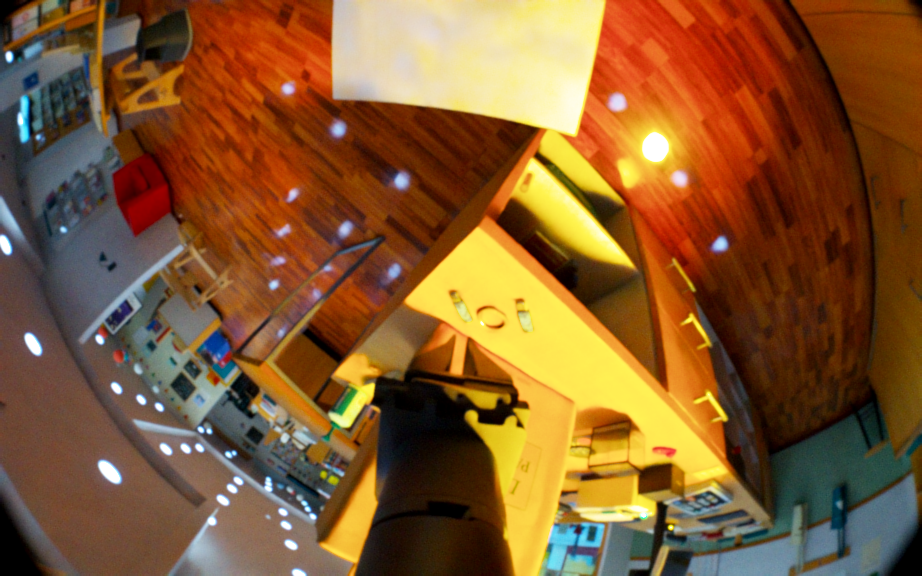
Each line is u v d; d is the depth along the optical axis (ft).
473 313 1.296
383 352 1.821
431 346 1.275
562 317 1.134
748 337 3.813
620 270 2.269
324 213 5.709
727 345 4.096
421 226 5.034
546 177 2.063
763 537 3.228
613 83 2.780
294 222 6.266
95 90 2.210
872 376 1.949
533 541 0.865
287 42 3.622
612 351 1.150
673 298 2.329
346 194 5.197
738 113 2.273
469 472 0.340
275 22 3.407
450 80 0.899
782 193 2.445
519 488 1.009
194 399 19.433
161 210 8.605
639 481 1.669
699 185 3.010
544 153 3.256
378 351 1.839
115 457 3.013
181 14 3.257
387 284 6.283
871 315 2.045
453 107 0.957
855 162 1.472
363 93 1.022
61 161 4.911
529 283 1.094
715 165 2.772
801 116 1.779
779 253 2.859
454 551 0.202
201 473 11.006
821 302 2.736
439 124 3.857
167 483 4.744
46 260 3.710
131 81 5.697
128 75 3.694
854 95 0.863
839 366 2.922
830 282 2.495
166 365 18.873
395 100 1.004
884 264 1.326
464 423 0.434
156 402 15.269
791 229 2.590
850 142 1.411
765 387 4.190
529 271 1.073
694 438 1.335
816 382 3.440
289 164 5.257
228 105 4.852
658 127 2.858
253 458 31.319
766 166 2.408
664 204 3.362
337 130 4.432
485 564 0.194
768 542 2.917
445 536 0.221
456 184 4.338
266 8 3.244
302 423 4.530
